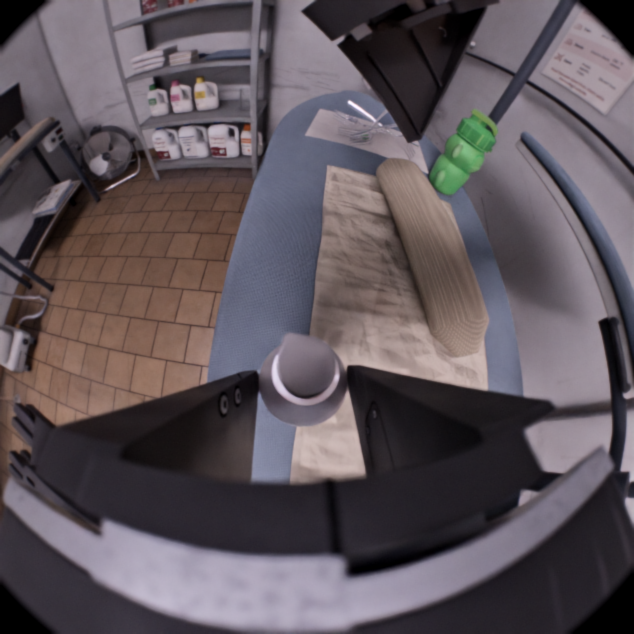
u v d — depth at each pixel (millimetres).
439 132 831
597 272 161
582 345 285
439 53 55
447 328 189
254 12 436
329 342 212
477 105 532
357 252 255
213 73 946
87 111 861
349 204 282
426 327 234
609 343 152
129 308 1061
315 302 224
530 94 286
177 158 1349
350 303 230
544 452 318
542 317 413
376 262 254
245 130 1244
